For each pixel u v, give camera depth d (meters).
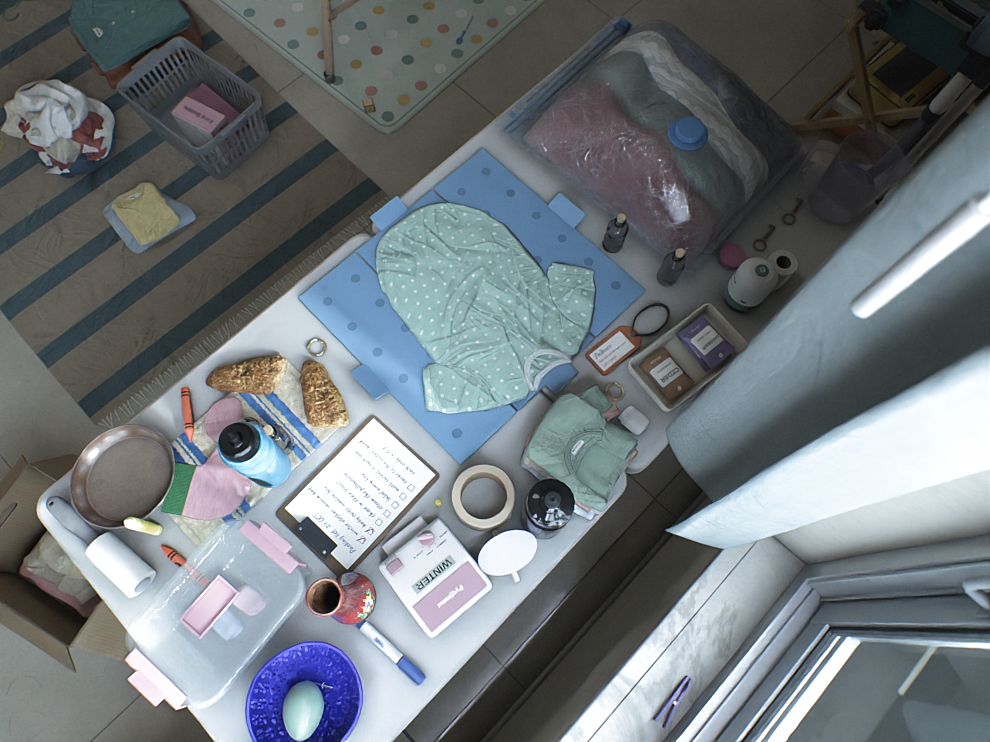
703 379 1.271
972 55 1.283
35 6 2.509
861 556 0.860
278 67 2.436
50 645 1.621
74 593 1.755
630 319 1.314
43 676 1.785
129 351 2.075
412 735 1.749
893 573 0.761
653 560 1.776
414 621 1.133
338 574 1.153
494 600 1.145
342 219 2.233
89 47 2.278
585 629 1.770
